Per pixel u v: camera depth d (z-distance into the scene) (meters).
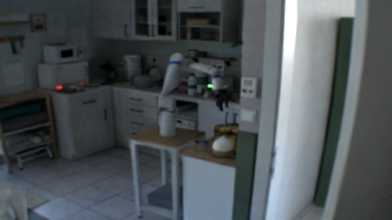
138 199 2.731
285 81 1.741
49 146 3.876
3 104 3.308
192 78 3.516
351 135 0.698
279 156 1.901
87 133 3.915
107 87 3.969
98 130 4.031
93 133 3.982
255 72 1.763
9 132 3.433
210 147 2.313
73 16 4.085
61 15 3.954
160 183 3.418
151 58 4.362
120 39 4.560
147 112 3.863
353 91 0.676
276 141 1.819
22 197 1.518
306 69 2.157
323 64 2.395
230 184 2.112
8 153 3.466
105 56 4.620
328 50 2.424
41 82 3.876
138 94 3.857
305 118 2.331
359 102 0.675
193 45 3.998
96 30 4.299
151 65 4.407
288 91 1.797
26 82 3.823
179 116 3.670
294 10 1.660
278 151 1.872
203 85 3.652
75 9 4.079
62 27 4.008
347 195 0.763
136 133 4.050
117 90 4.014
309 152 2.574
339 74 2.566
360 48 0.643
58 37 4.004
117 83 4.191
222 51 3.826
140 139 2.522
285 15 1.593
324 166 2.838
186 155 2.212
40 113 3.719
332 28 2.409
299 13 1.912
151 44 4.312
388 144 0.773
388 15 0.640
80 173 3.594
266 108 1.775
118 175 3.574
